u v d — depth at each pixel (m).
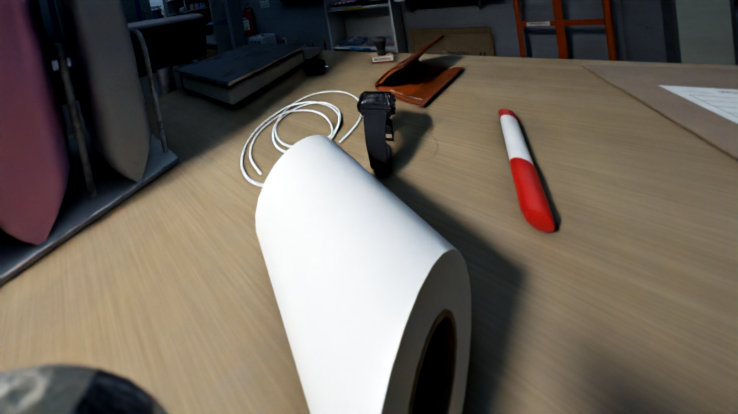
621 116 0.217
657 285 0.108
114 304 0.136
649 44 0.976
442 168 0.193
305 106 0.343
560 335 0.098
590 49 1.194
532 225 0.138
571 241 0.130
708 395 0.080
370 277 0.077
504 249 0.131
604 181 0.160
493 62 0.387
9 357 0.120
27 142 0.179
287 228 0.107
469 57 0.427
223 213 0.185
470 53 1.482
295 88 0.418
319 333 0.075
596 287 0.110
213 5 3.215
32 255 0.170
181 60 0.608
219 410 0.094
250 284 0.135
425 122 0.258
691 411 0.078
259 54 0.513
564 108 0.242
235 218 0.179
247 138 0.285
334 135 0.259
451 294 0.085
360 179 0.120
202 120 0.354
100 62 0.218
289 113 0.330
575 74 0.306
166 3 4.247
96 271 0.156
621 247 0.123
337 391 0.064
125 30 0.239
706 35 0.804
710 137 0.176
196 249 0.160
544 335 0.099
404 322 0.066
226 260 0.150
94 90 0.216
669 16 0.855
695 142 0.178
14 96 0.176
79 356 0.116
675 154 0.171
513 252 0.129
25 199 0.175
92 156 0.292
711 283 0.106
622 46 1.126
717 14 0.785
